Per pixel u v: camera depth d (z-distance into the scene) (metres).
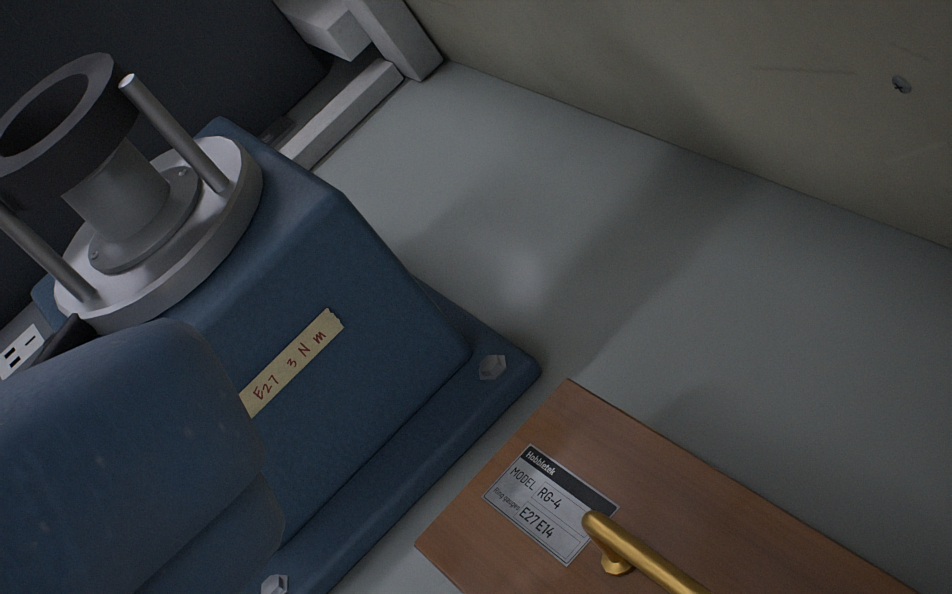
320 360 0.596
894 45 0.458
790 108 0.556
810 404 0.529
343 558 0.602
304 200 0.581
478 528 0.516
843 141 0.542
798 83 0.533
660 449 0.492
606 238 0.671
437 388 0.636
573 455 0.514
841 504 0.490
